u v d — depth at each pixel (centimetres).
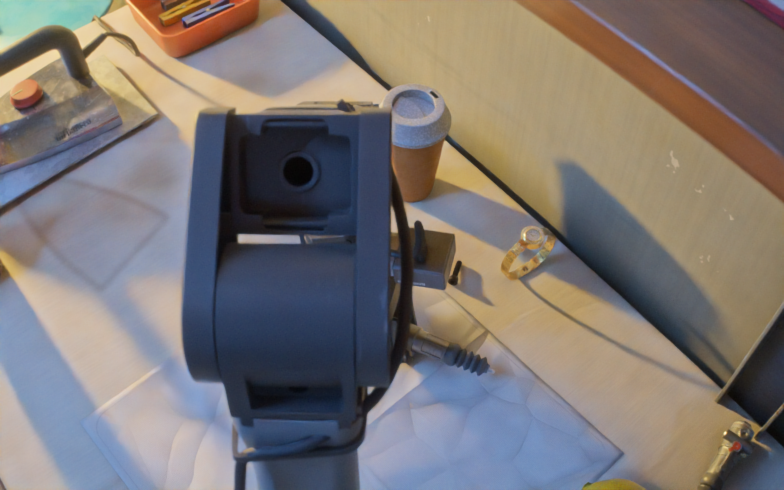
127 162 93.4
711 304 74.3
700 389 76.8
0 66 83.5
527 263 85.3
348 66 103.3
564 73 74.9
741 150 28.6
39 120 89.0
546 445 73.4
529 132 84.3
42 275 83.7
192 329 33.4
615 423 74.8
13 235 86.9
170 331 80.1
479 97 88.2
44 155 91.6
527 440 73.7
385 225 34.3
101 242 86.5
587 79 72.7
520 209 89.8
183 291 33.5
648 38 30.6
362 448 73.1
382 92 100.5
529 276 84.6
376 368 34.1
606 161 76.6
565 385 77.2
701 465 72.1
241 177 37.5
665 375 77.8
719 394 74.9
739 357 74.6
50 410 74.5
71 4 140.4
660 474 71.6
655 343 79.9
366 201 34.5
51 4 140.4
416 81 97.0
